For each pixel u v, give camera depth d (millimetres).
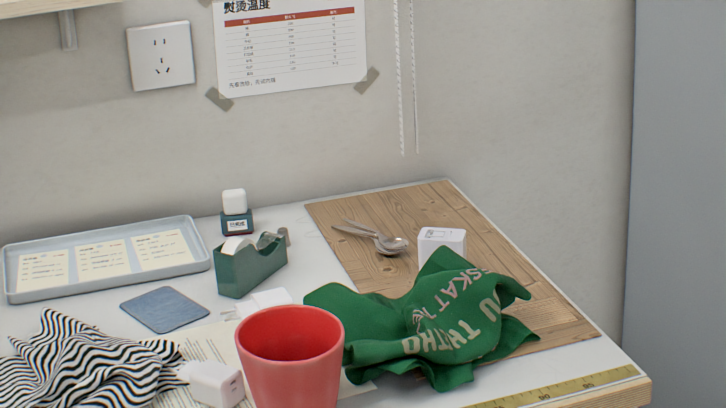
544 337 1172
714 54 1439
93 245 1412
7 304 1264
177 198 1484
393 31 1518
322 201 1536
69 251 1395
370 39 1510
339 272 1339
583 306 1786
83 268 1348
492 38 1574
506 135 1632
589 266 1763
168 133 1451
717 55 1432
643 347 1746
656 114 1611
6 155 1380
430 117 1579
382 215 1486
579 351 1146
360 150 1558
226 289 1278
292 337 1075
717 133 1459
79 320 1171
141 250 1396
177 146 1461
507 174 1654
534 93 1626
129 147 1438
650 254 1686
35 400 1030
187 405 1065
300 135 1519
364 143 1556
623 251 1778
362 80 1523
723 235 1477
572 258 1746
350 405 1066
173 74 1419
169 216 1488
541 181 1679
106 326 1218
